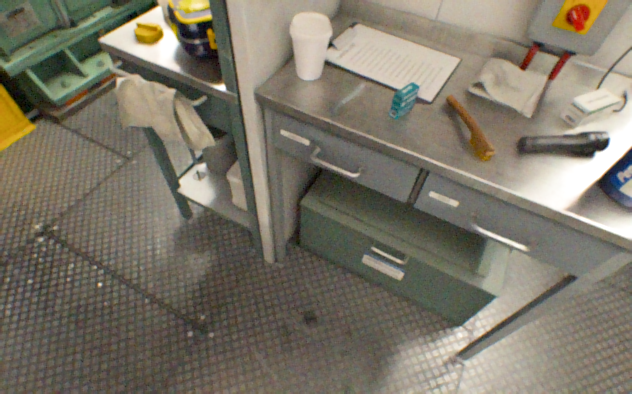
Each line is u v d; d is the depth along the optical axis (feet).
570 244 2.269
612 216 2.073
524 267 5.083
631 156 1.999
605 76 2.630
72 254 4.876
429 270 3.959
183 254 4.952
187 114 3.123
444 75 2.843
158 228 5.187
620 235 2.008
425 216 4.220
